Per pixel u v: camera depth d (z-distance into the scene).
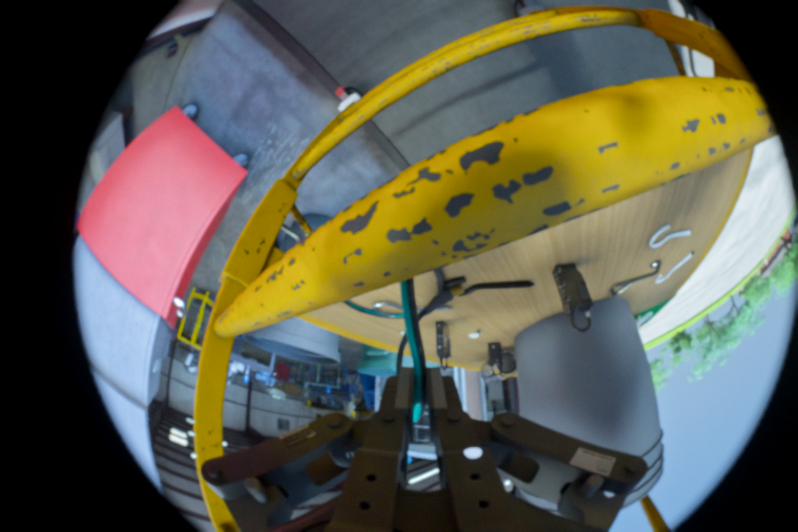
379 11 0.434
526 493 0.198
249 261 0.233
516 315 0.312
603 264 0.209
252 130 0.734
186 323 5.019
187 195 0.479
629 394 0.194
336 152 0.932
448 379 0.100
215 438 0.098
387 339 0.393
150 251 0.306
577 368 0.257
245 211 1.148
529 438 0.051
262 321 0.091
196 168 0.516
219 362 0.155
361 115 0.271
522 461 0.055
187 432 3.494
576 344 0.277
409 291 0.094
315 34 0.460
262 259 0.253
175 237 0.421
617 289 0.271
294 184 0.346
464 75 0.678
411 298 0.094
